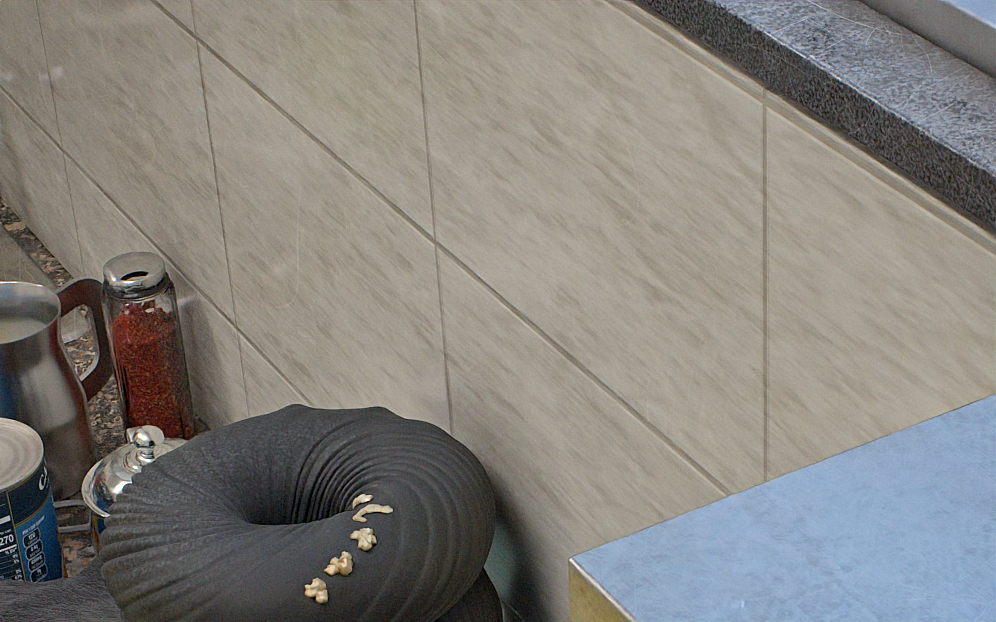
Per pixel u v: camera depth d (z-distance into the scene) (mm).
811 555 699
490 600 1344
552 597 1358
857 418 1024
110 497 1581
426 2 1247
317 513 1350
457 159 1277
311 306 1531
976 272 919
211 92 1559
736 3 1003
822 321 1023
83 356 1882
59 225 1956
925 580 687
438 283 1351
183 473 1321
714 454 1142
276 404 1648
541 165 1197
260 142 1514
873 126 937
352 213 1424
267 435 1350
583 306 1208
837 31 979
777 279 1043
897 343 980
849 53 963
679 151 1078
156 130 1676
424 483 1298
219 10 1500
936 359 960
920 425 747
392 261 1396
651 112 1088
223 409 1750
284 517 1347
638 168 1115
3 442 1591
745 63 1001
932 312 952
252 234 1580
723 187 1056
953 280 933
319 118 1419
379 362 1464
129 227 1800
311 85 1414
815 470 731
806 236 1012
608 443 1234
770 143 1012
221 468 1330
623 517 1247
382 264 1410
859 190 967
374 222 1400
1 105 1987
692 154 1069
